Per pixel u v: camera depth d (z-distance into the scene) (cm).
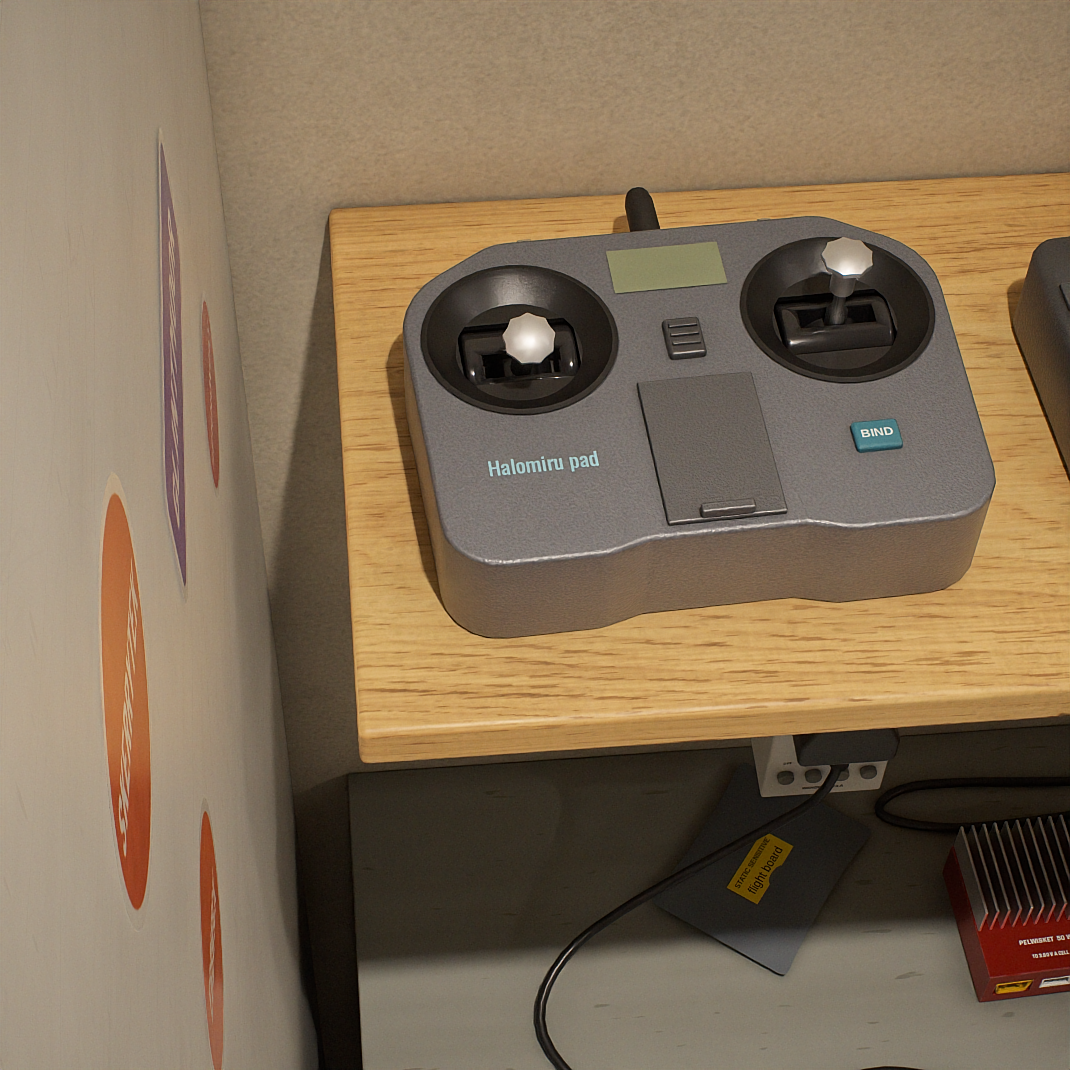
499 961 116.3
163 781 48.3
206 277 74.2
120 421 43.9
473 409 76.5
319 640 112.2
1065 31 84.4
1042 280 81.2
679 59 83.7
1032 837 115.7
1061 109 87.6
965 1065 113.6
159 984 44.8
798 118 86.7
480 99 84.4
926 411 76.9
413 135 85.6
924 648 76.5
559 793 122.2
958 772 123.6
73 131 39.0
